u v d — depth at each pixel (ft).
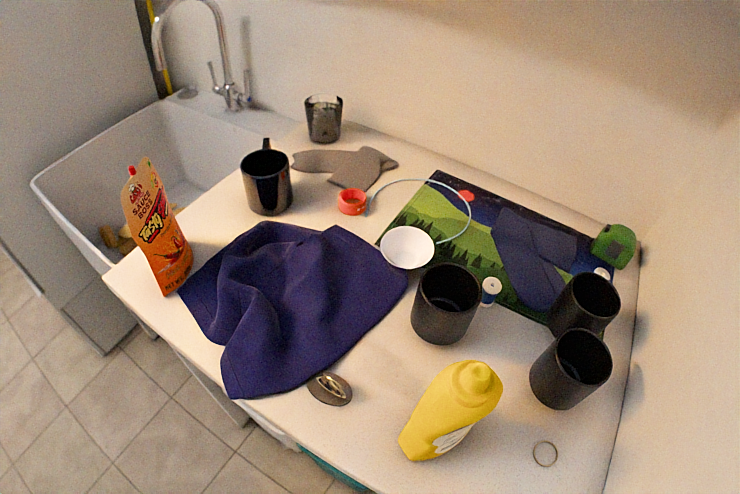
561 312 1.586
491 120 2.331
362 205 2.180
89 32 2.651
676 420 1.037
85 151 2.934
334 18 2.408
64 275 3.444
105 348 4.333
